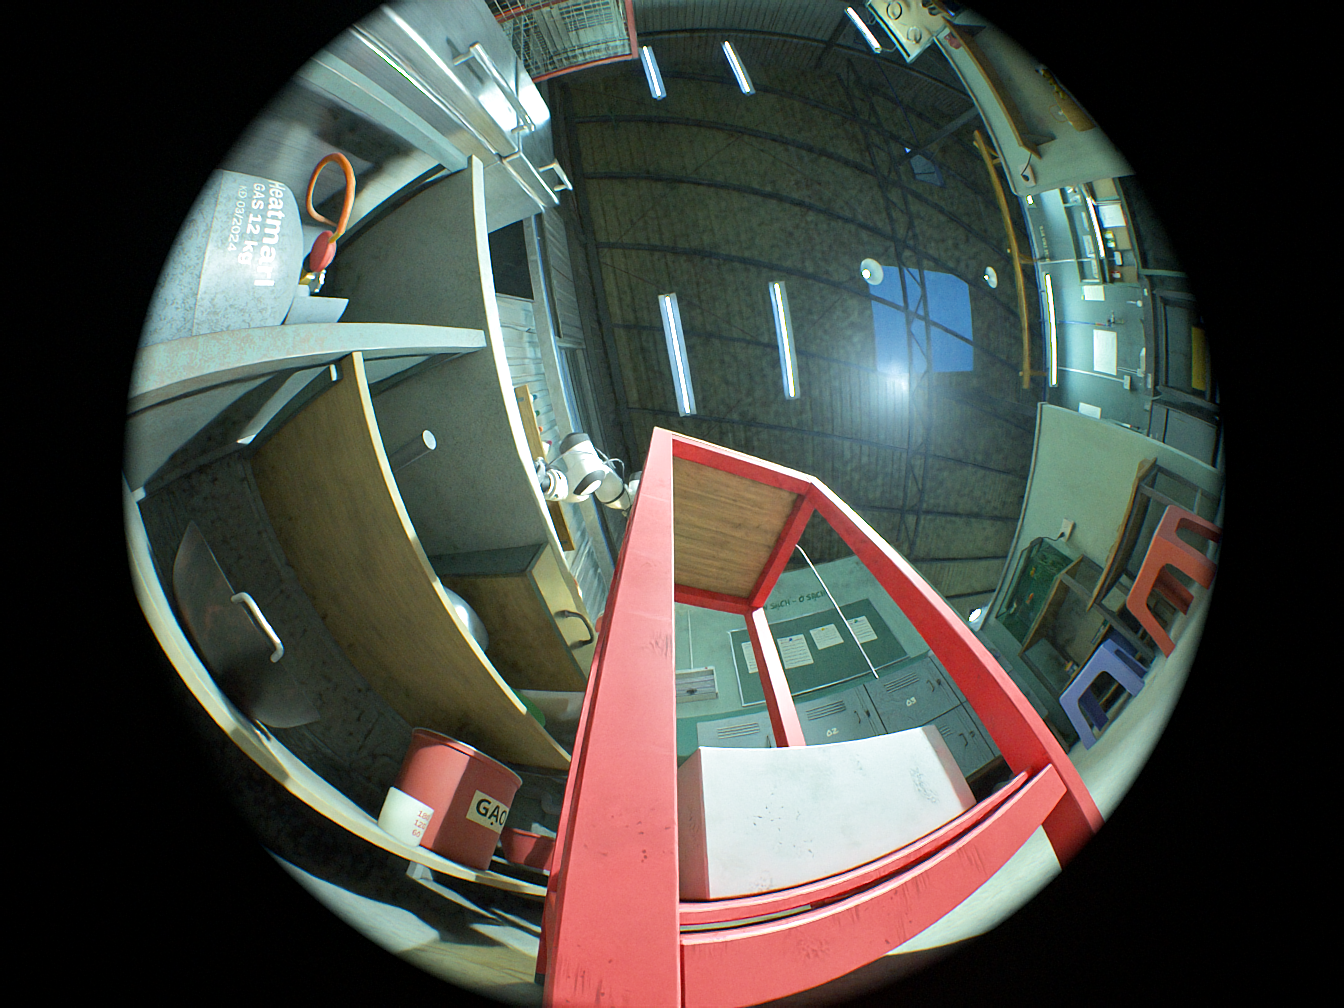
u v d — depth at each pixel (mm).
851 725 1102
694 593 762
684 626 2607
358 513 294
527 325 2074
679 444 631
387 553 313
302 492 284
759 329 4647
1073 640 692
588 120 3149
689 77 2786
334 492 284
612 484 1110
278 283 152
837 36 1395
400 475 618
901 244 3939
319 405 244
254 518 272
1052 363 1683
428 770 292
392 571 322
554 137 2612
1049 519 1002
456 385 555
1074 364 1491
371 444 264
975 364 4690
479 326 519
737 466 646
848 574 2734
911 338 4407
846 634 2095
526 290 1469
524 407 1370
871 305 4438
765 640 660
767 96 2942
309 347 165
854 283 4140
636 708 118
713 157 3550
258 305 134
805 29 1448
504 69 311
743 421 5067
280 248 127
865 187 3588
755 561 765
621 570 210
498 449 602
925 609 285
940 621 257
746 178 3708
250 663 86
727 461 643
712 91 2948
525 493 635
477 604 608
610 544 3238
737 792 128
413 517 656
